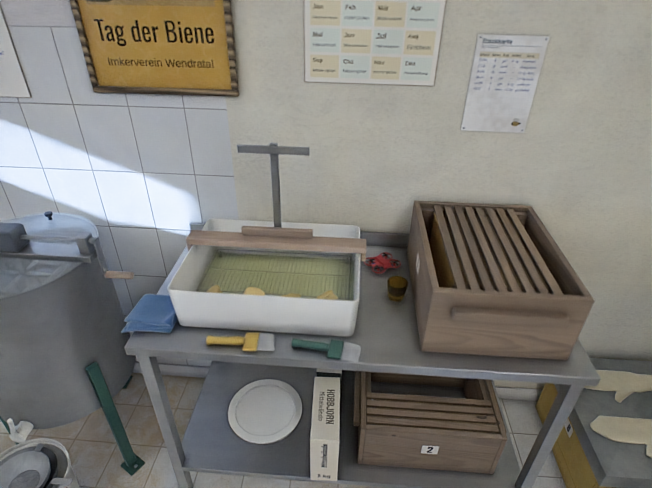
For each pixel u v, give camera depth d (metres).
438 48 1.340
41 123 1.576
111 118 1.546
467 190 1.596
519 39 1.311
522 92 1.393
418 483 1.629
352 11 1.303
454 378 1.968
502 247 1.362
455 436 1.550
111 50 1.408
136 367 2.266
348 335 1.315
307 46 1.365
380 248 1.728
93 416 2.070
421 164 1.555
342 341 1.286
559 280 1.289
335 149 1.548
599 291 1.798
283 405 1.903
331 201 1.662
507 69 1.359
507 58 1.342
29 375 1.430
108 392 1.632
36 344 1.384
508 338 1.224
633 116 1.411
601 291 1.797
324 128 1.510
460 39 1.327
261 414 1.864
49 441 1.675
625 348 1.958
